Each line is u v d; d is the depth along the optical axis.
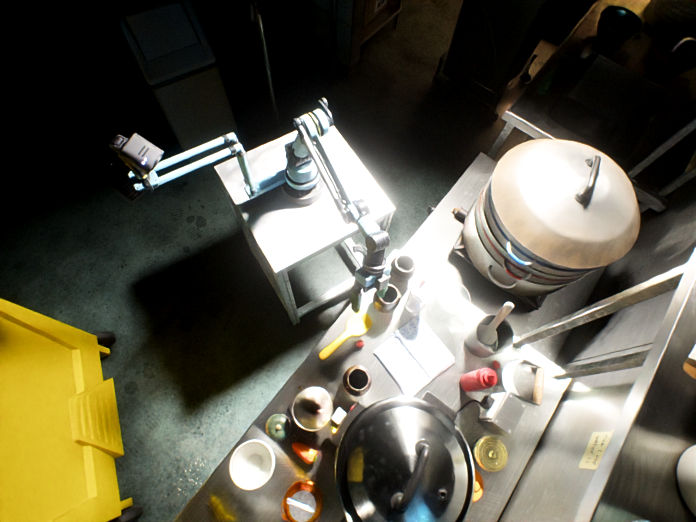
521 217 1.165
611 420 0.958
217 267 2.169
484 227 1.324
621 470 0.478
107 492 1.485
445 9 3.129
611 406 0.994
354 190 1.454
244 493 1.078
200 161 1.038
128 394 1.892
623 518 0.459
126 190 2.332
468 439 1.165
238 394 1.921
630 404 0.527
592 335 1.345
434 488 0.845
